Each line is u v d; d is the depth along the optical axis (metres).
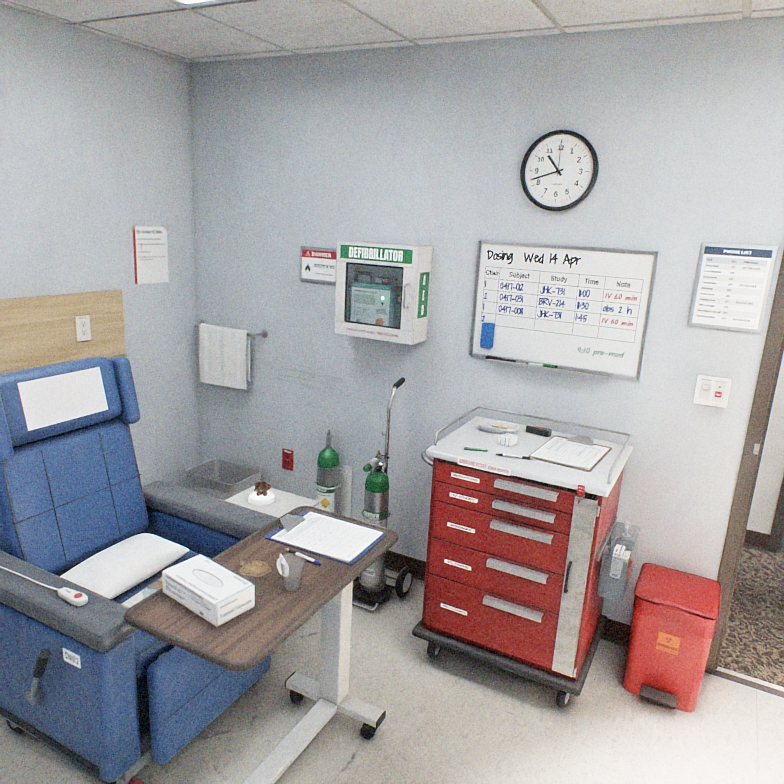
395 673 2.563
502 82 2.580
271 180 3.189
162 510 2.471
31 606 1.790
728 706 2.480
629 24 2.280
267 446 3.555
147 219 3.207
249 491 2.683
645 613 2.420
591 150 2.440
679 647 2.391
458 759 2.169
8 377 2.027
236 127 3.223
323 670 2.240
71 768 2.055
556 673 2.368
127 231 3.115
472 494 2.358
